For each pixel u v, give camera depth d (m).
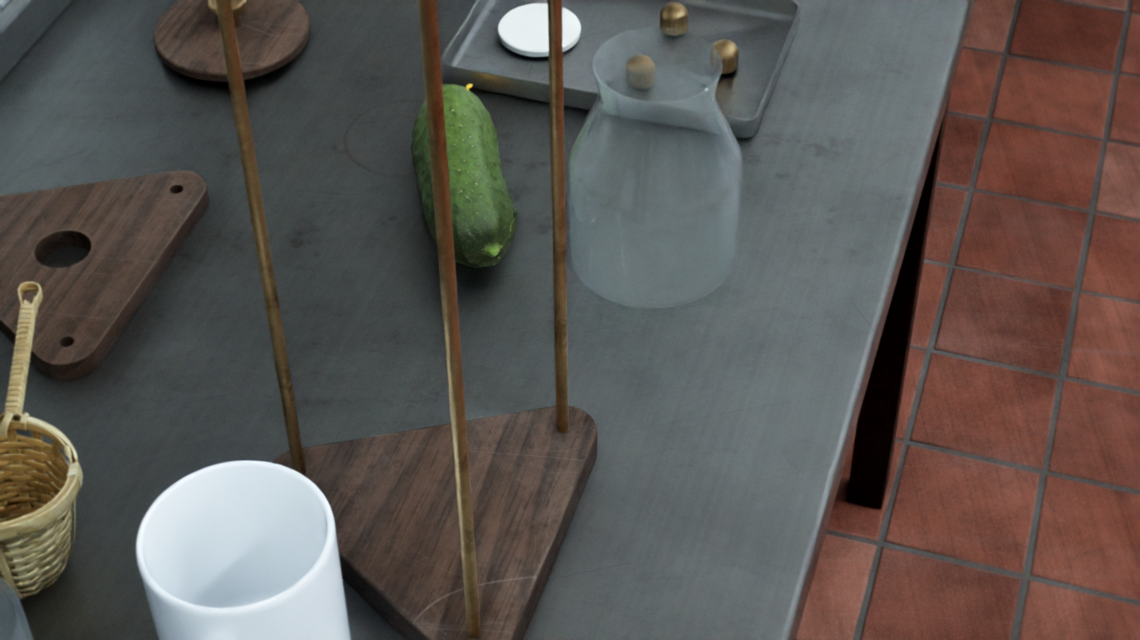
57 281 1.030
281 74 1.183
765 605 0.880
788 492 0.930
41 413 0.975
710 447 0.952
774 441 0.954
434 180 0.663
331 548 0.780
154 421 0.970
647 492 0.931
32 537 0.848
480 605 0.857
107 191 1.084
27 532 0.836
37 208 1.074
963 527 2.075
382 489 0.908
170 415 0.973
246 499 0.826
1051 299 2.334
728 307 1.025
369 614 0.879
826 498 0.928
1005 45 2.720
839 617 1.991
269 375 0.993
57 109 1.160
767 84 1.142
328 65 1.189
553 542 0.887
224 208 1.091
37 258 1.054
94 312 1.012
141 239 1.054
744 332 1.011
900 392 1.971
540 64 1.183
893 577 2.026
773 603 0.881
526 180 1.105
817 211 1.081
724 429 0.960
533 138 1.133
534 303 1.029
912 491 2.113
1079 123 2.585
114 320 1.007
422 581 0.868
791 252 1.056
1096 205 2.462
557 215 0.836
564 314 0.878
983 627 1.977
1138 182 2.493
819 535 0.916
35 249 1.050
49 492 0.896
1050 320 2.307
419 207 1.089
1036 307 2.324
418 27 1.217
